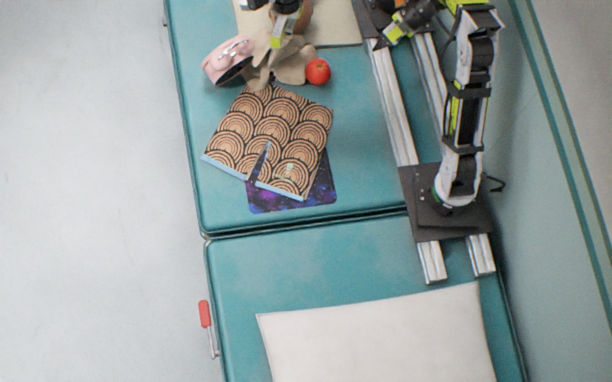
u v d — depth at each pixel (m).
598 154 1.393
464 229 1.792
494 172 1.846
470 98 1.585
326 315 1.682
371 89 1.949
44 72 2.730
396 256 1.817
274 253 1.812
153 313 2.479
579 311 1.535
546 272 1.654
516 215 1.762
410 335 1.658
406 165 1.844
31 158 2.629
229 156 1.876
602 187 1.395
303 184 1.858
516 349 1.775
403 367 1.631
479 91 1.578
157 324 2.468
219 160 1.873
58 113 2.682
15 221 2.560
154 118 2.684
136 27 2.793
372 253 1.818
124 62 2.748
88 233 2.554
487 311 1.782
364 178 1.875
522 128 1.673
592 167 1.420
